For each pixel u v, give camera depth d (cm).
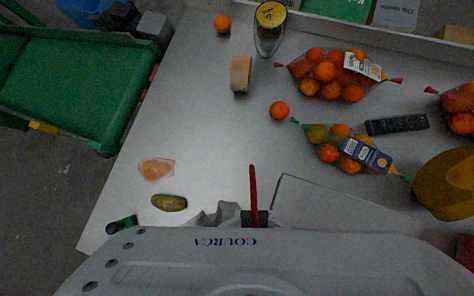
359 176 52.6
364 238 11.5
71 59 75.8
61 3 124.3
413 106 55.3
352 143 49.2
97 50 72.4
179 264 10.2
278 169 54.9
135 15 67.1
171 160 58.3
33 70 81.9
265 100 59.7
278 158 55.6
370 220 42.0
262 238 12.0
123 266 10.5
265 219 16.4
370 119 53.1
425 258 9.5
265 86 60.7
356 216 42.4
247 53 63.8
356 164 48.8
